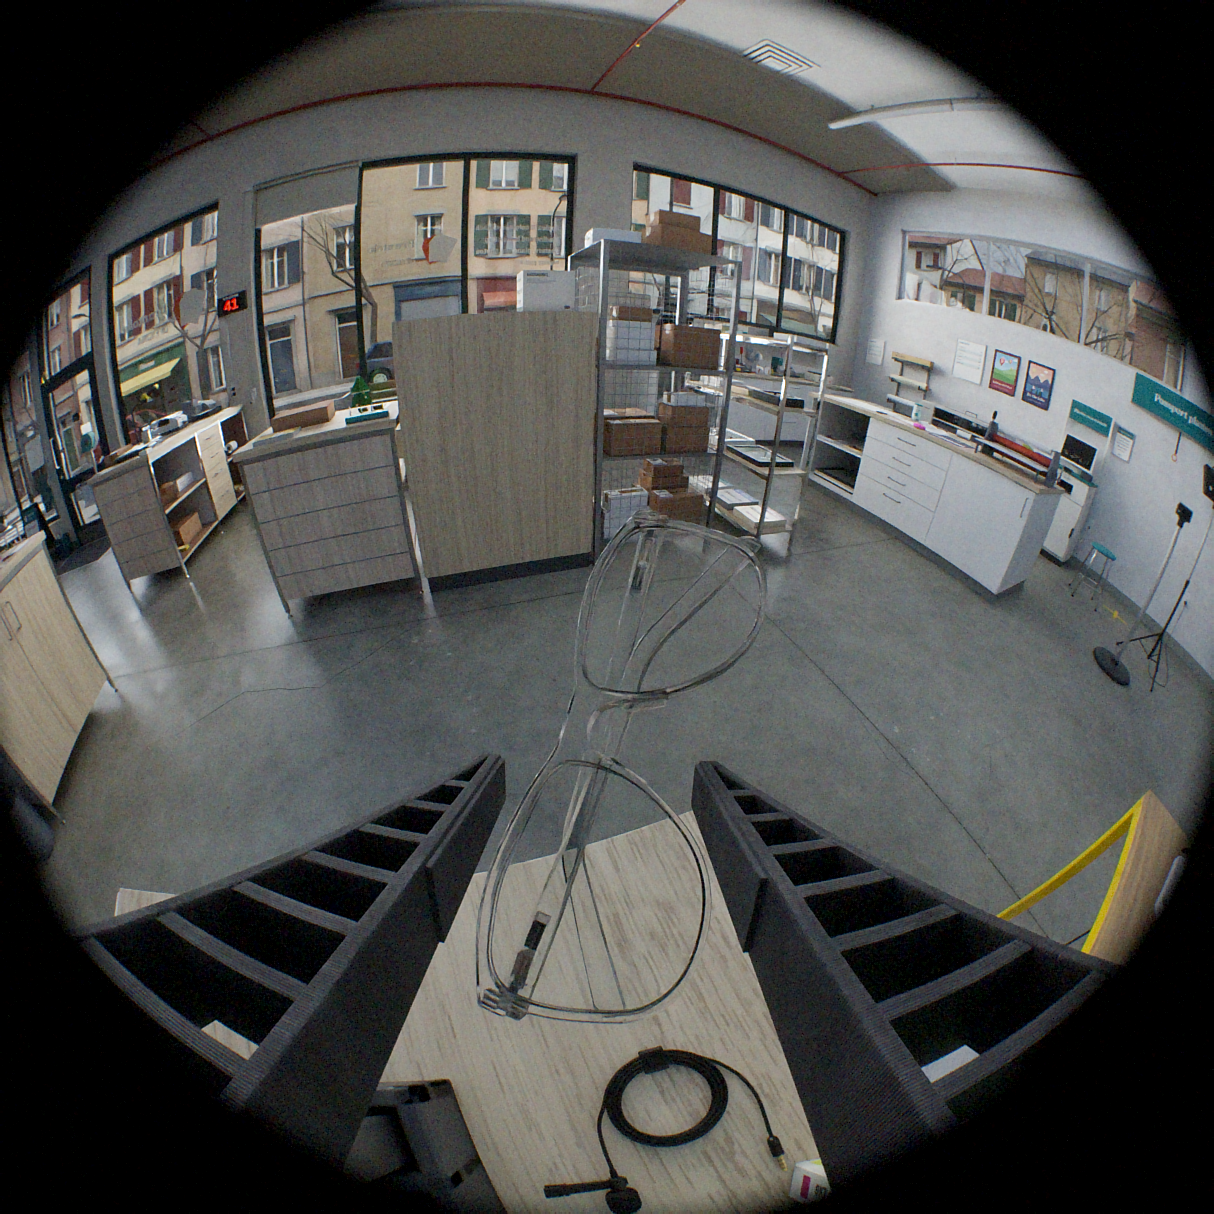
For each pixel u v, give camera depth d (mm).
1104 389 2088
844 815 1186
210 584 2157
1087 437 2486
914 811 1159
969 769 1264
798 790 1282
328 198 2430
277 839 997
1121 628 2042
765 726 1517
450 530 2023
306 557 1812
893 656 1840
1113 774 1029
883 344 4807
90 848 643
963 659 1810
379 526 1886
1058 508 2798
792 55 1363
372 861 51
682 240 1753
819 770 1343
